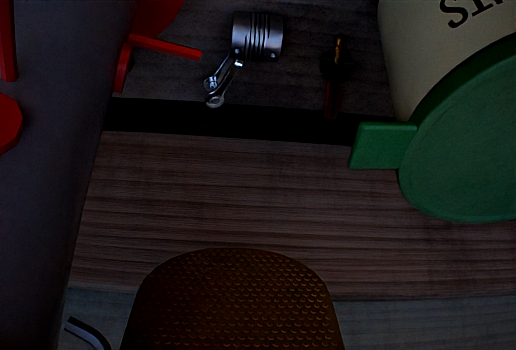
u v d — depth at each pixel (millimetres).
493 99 156
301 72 308
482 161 193
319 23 270
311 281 215
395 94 212
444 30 171
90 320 339
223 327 182
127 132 360
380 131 172
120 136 357
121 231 311
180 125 460
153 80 316
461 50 159
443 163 195
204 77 313
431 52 175
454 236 336
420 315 367
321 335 178
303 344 174
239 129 465
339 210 340
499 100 156
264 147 366
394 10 217
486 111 162
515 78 145
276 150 365
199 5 259
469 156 189
